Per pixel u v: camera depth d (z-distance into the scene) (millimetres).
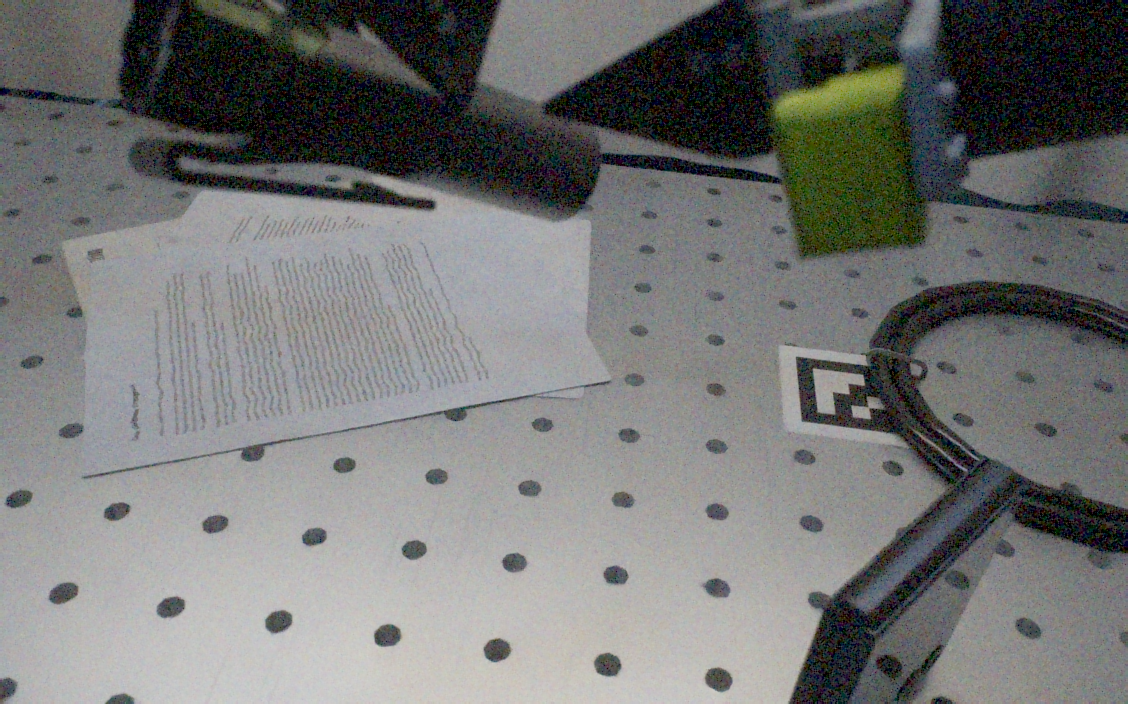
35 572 451
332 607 448
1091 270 738
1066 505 522
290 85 247
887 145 166
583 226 732
